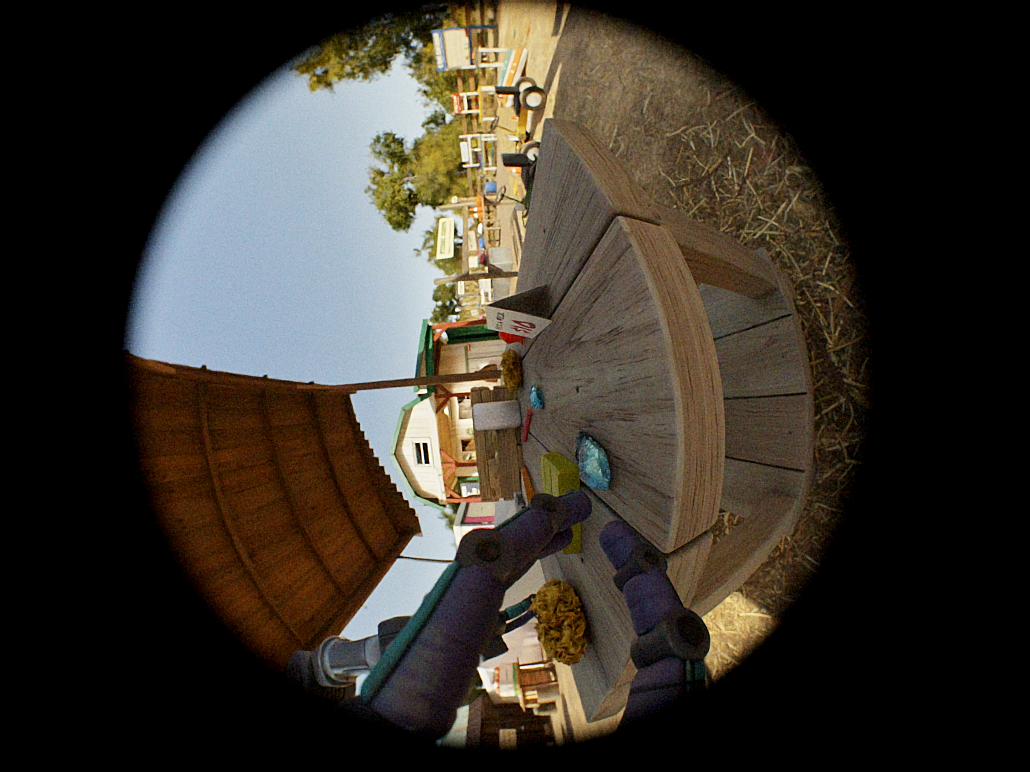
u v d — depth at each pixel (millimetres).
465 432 5008
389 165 11745
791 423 121
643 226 57
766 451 164
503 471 494
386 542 2117
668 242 57
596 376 100
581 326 112
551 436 201
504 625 115
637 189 62
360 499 2156
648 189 502
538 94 778
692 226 125
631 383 70
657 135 311
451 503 14670
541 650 2930
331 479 1857
